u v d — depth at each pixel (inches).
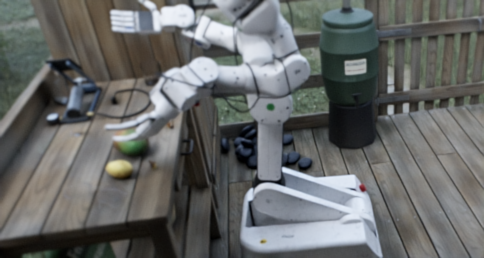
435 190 118.46
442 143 135.63
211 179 106.56
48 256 64.86
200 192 98.33
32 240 54.97
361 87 124.74
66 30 84.80
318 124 144.74
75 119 75.19
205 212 93.10
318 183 88.92
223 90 62.11
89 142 70.57
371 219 87.67
